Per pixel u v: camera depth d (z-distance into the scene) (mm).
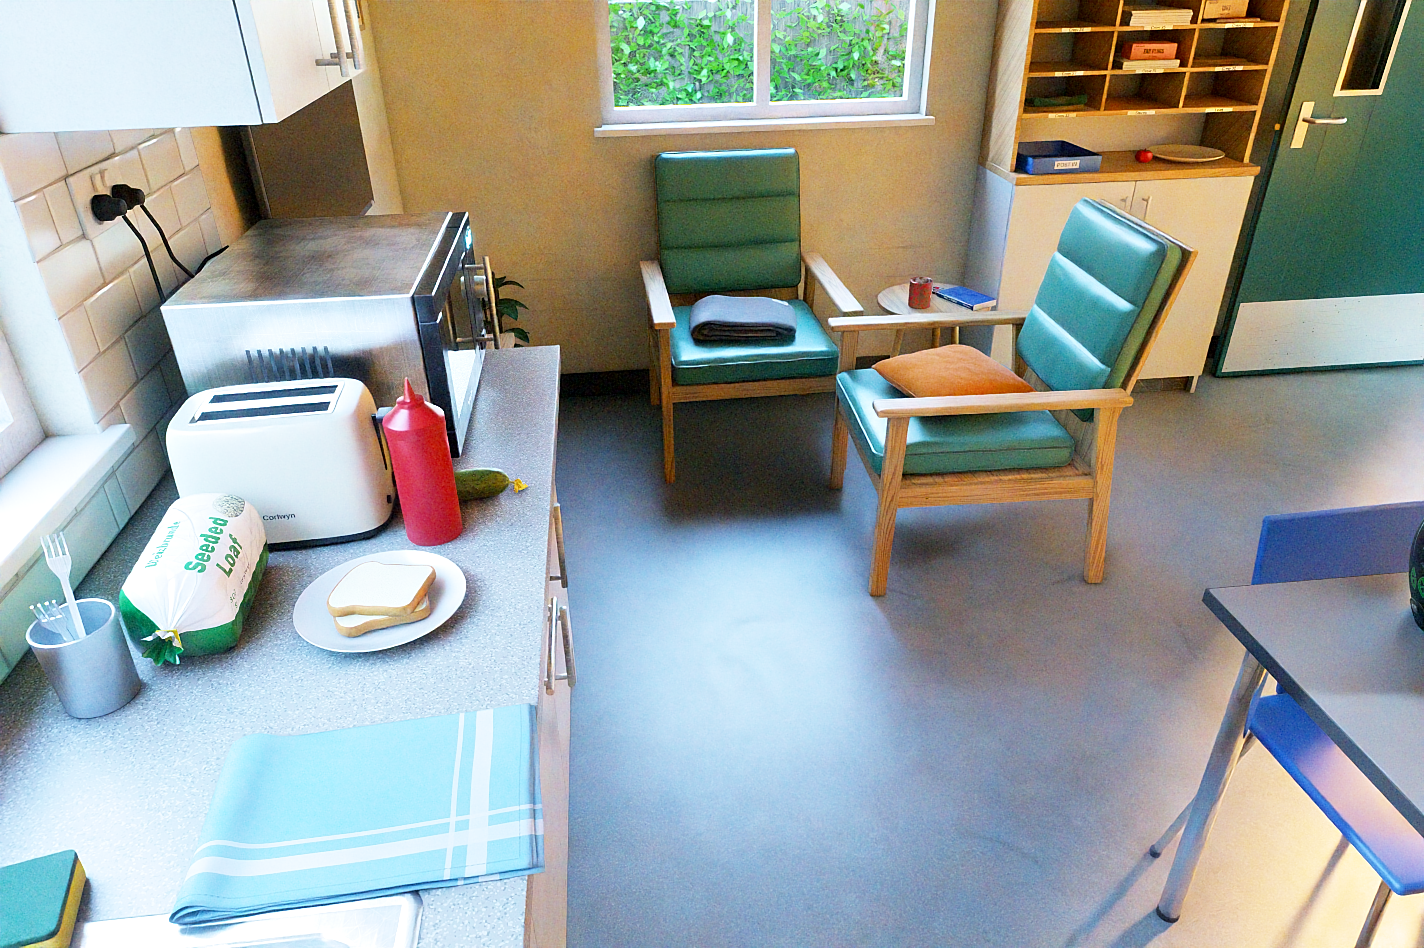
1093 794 2079
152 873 868
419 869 856
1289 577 1617
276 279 1455
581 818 2045
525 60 3292
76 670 1008
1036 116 3284
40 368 1284
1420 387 3874
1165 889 1790
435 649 1136
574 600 2719
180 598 1069
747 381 3157
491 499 1439
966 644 2523
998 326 3599
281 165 1990
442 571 1251
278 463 1259
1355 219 3692
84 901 844
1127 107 3358
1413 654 1369
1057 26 3210
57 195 1271
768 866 1932
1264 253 3721
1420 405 3729
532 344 3807
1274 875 1894
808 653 2502
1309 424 3603
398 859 868
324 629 1155
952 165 3637
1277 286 3798
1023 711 2304
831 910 1843
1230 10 3242
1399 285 3857
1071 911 1832
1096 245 2581
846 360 3004
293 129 2085
